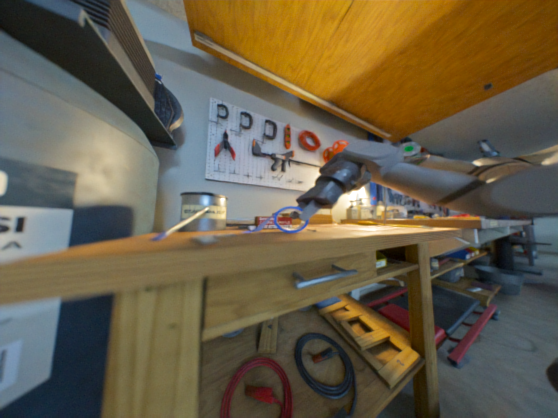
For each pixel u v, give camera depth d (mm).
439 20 509
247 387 336
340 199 1050
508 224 709
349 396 326
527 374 553
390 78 719
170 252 110
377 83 746
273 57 630
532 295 1145
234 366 391
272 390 323
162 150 582
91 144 217
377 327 505
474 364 590
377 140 1312
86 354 215
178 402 154
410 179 226
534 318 873
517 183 139
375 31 540
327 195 233
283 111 870
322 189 252
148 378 145
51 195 181
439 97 827
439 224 547
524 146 1717
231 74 736
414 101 856
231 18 508
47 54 233
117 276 96
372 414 297
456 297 993
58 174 186
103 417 130
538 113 1191
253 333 504
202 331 171
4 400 152
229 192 691
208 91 679
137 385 141
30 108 167
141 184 309
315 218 730
